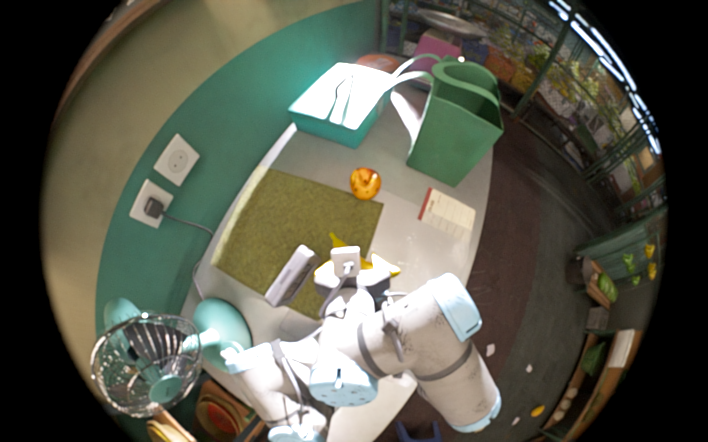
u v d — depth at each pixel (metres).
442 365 0.110
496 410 0.084
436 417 0.787
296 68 0.477
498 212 1.297
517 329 0.972
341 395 0.115
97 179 0.107
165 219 0.304
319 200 0.477
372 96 0.489
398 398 0.313
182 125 0.261
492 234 1.240
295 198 0.480
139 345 0.104
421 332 0.121
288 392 0.195
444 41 0.419
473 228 0.448
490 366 0.898
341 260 0.247
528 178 1.408
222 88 0.305
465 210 0.461
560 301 0.981
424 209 0.464
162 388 0.093
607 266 0.724
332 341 0.155
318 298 0.400
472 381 0.100
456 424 0.091
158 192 0.257
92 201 0.103
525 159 1.487
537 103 1.329
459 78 0.407
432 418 0.787
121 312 0.118
